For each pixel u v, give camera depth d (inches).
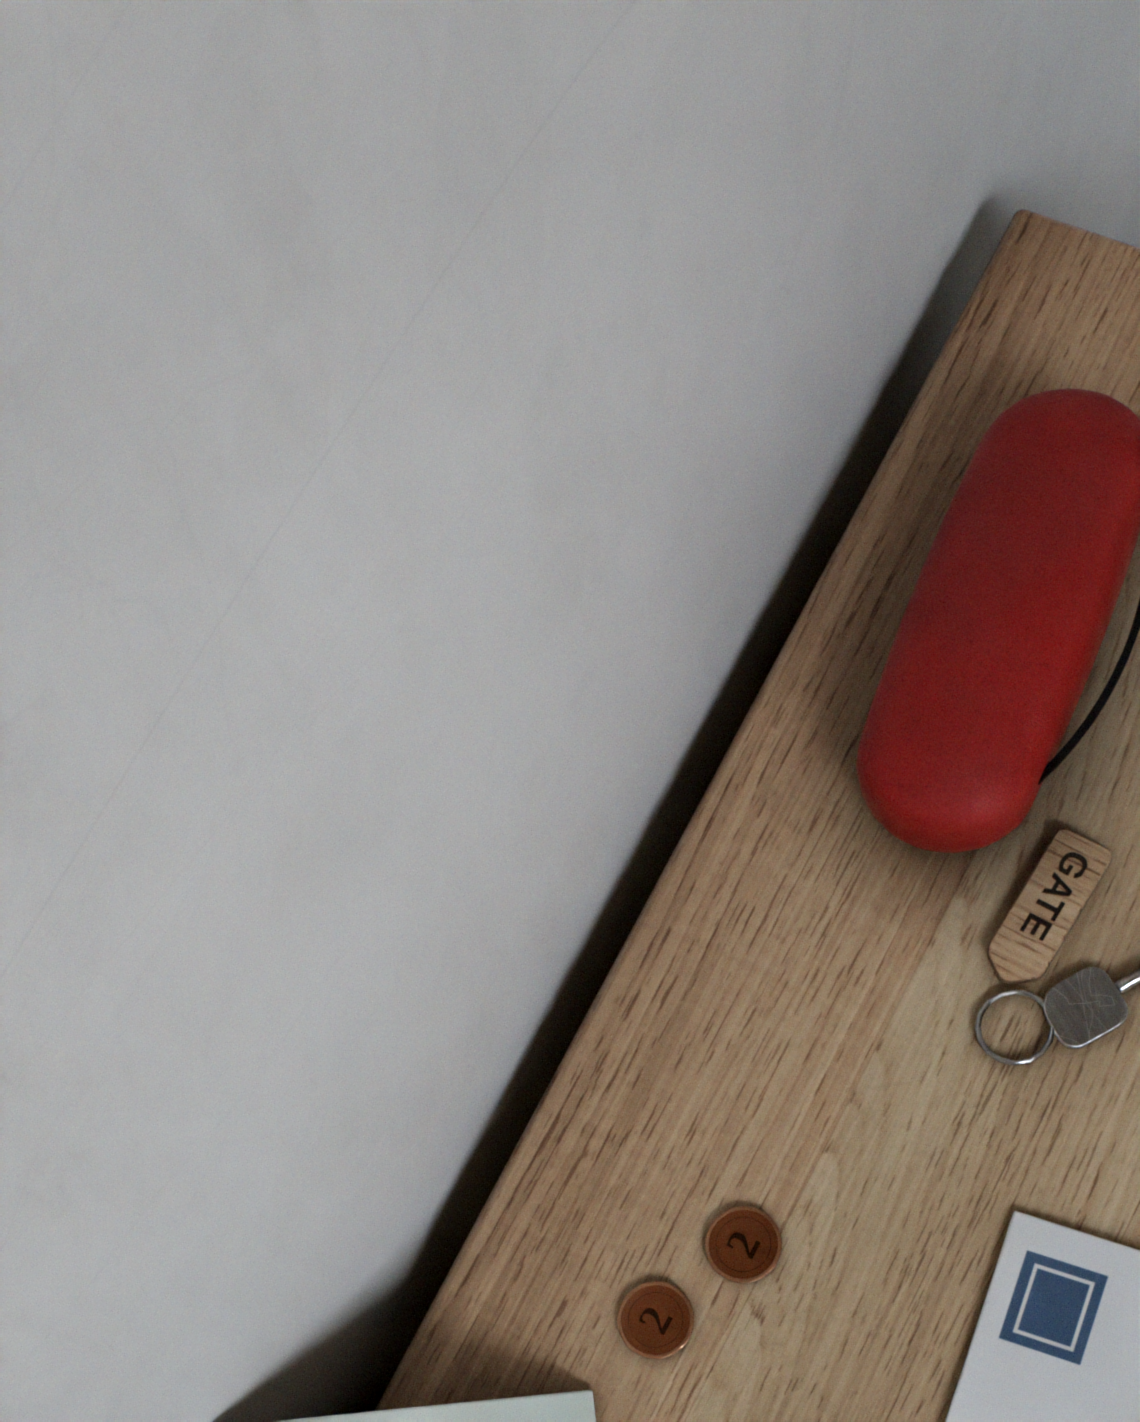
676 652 18.00
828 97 15.01
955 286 21.40
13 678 8.76
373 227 9.82
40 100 7.27
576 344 12.77
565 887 18.16
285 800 11.88
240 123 8.44
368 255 9.89
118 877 10.43
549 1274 18.20
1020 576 17.31
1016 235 19.84
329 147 9.14
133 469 8.87
